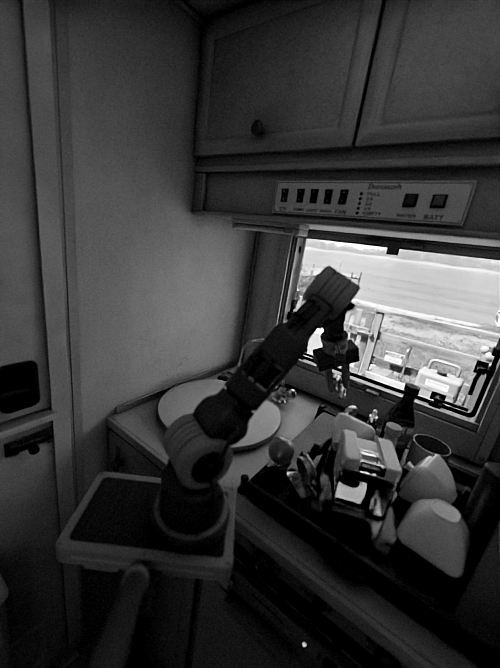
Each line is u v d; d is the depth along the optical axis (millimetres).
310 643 565
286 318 1229
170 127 792
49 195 622
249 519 627
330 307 495
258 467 772
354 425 758
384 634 466
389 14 541
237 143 770
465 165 524
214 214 870
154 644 982
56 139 608
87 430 857
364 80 582
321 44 622
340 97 618
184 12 735
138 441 811
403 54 545
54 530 874
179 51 753
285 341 472
